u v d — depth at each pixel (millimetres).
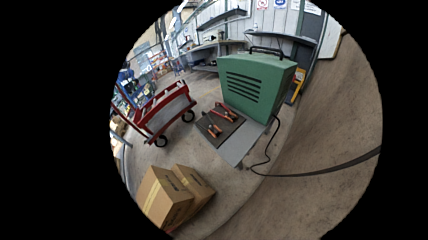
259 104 248
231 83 260
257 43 1161
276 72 147
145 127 345
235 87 261
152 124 497
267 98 213
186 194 227
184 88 559
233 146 256
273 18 579
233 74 225
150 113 363
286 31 695
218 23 1020
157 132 457
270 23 695
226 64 210
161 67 2573
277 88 173
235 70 209
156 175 166
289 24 558
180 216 141
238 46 1419
